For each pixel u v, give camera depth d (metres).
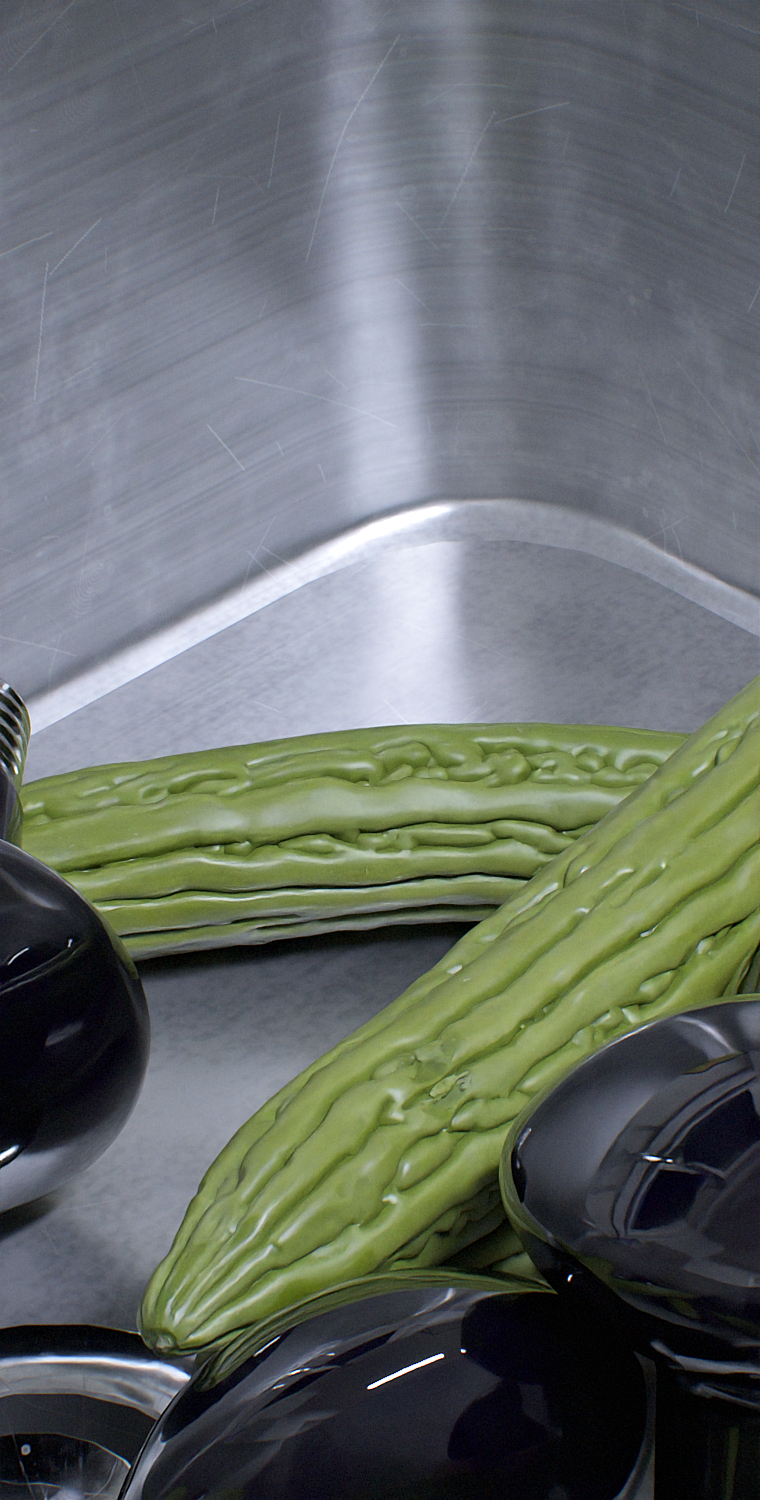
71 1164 0.659
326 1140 0.584
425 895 0.716
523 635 0.802
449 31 0.780
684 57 0.756
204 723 0.786
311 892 0.713
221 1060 0.708
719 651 0.794
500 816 0.712
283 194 0.786
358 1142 0.587
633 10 0.761
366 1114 0.589
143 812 0.710
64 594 0.787
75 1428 0.641
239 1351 0.558
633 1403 0.566
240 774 0.715
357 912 0.717
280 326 0.799
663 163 0.772
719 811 0.639
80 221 0.755
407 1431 0.542
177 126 0.762
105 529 0.788
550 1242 0.537
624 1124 0.538
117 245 0.763
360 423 0.820
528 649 0.798
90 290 0.763
